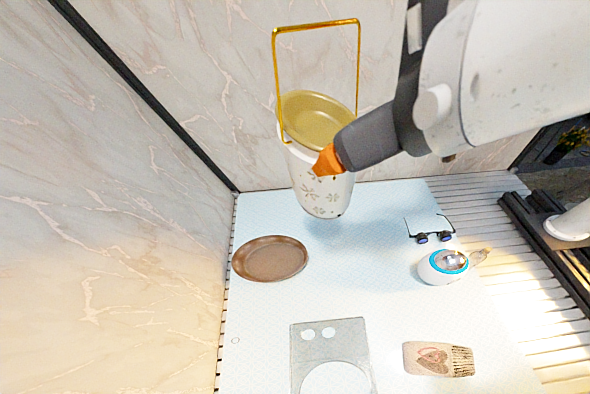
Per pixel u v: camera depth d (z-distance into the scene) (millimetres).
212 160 477
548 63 74
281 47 313
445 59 90
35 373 169
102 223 242
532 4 67
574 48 68
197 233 393
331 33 306
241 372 354
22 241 179
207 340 355
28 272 178
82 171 234
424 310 413
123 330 237
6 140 183
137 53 298
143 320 261
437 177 625
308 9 281
